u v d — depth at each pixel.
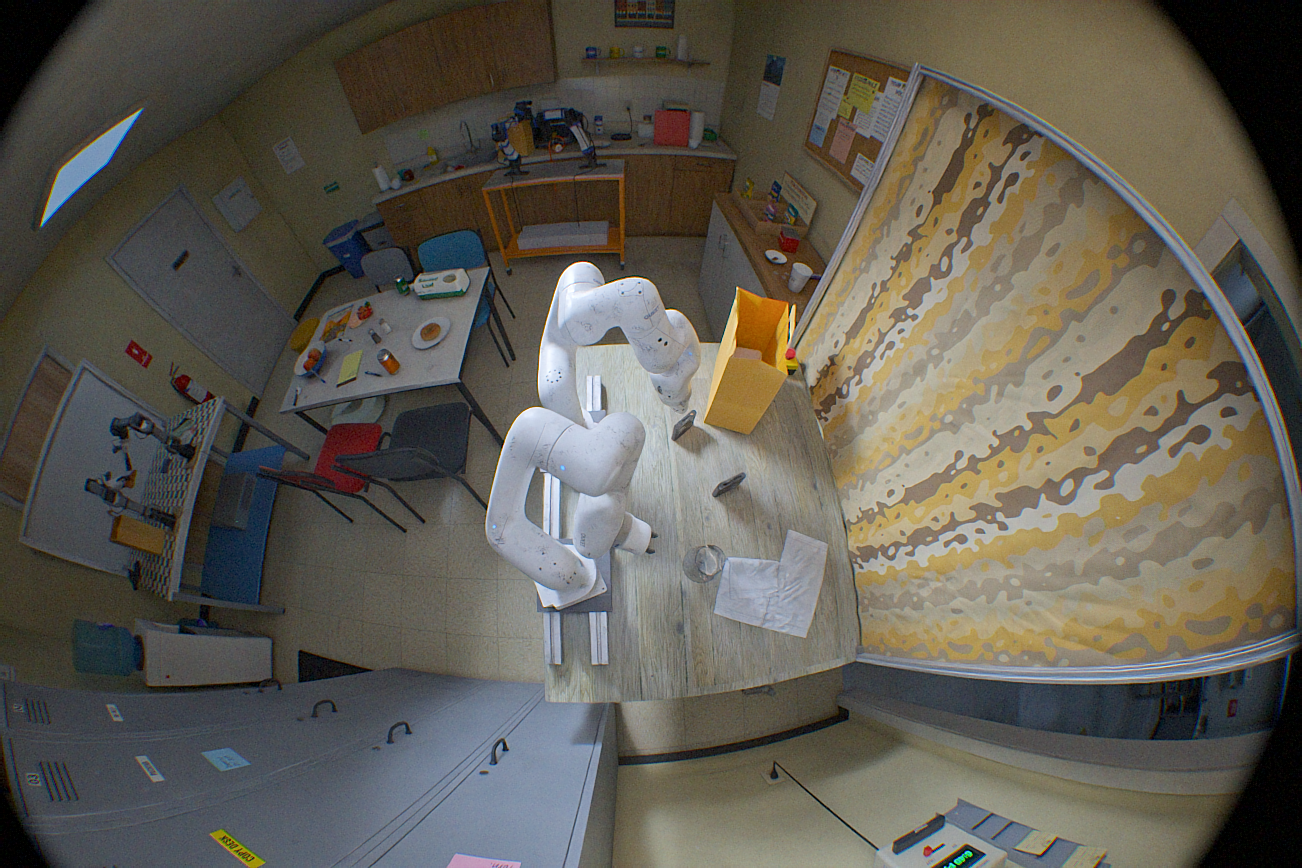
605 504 0.549
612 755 0.967
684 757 1.209
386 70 1.100
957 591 0.429
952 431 0.461
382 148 1.853
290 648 1.384
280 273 2.224
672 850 0.578
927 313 0.484
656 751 1.285
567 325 0.487
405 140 1.862
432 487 1.844
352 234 2.344
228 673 0.941
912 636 0.531
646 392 1.024
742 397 0.822
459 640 1.506
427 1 0.792
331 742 0.461
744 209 1.478
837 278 0.766
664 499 0.892
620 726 1.344
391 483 1.855
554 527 0.825
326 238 2.264
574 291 0.492
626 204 2.415
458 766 0.522
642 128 2.017
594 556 0.629
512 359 2.179
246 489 1.508
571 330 0.492
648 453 0.945
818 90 0.871
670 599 0.790
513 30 1.098
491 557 1.687
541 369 0.673
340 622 1.494
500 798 0.422
